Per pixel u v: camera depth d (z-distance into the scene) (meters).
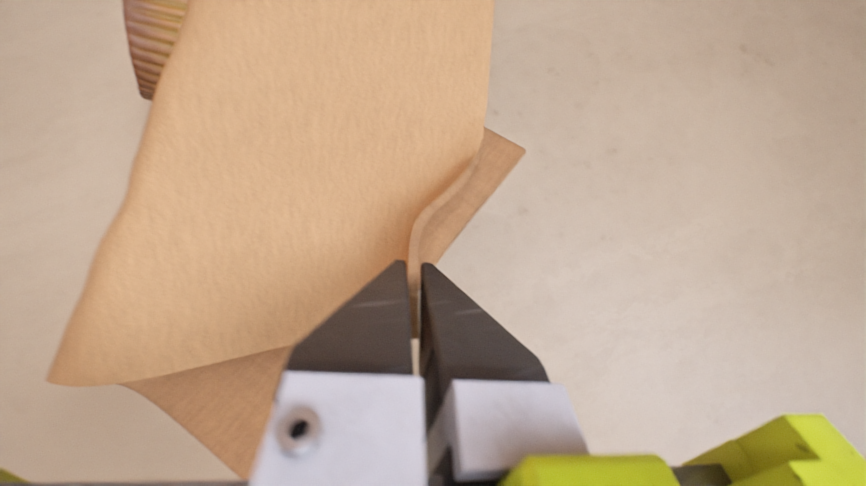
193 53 0.102
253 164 0.119
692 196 0.182
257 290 0.132
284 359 0.155
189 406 0.149
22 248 0.160
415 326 0.108
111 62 0.176
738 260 0.178
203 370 0.152
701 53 0.197
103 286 0.108
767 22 0.203
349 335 0.073
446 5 0.137
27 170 0.165
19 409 0.149
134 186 0.105
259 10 0.105
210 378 0.152
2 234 0.160
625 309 0.171
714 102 0.192
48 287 0.158
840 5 0.208
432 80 0.141
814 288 0.178
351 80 0.127
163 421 0.152
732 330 0.172
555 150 0.182
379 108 0.136
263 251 0.131
